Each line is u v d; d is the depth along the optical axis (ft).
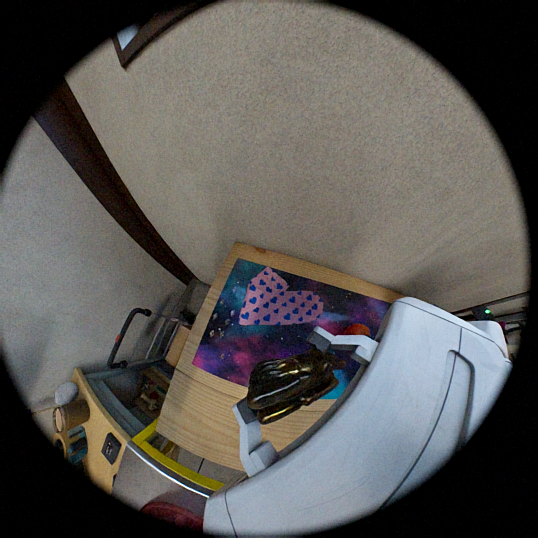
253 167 0.514
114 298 1.083
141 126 0.279
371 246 0.645
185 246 1.602
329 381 0.220
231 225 0.964
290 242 0.928
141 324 1.646
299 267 0.986
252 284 0.854
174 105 0.223
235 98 0.222
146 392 1.266
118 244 1.056
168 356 1.759
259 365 0.225
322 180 0.463
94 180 0.462
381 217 0.459
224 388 0.495
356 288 0.895
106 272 0.932
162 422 0.277
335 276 0.954
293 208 0.667
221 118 0.304
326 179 0.451
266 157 0.452
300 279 0.919
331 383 0.211
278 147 0.395
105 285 0.928
